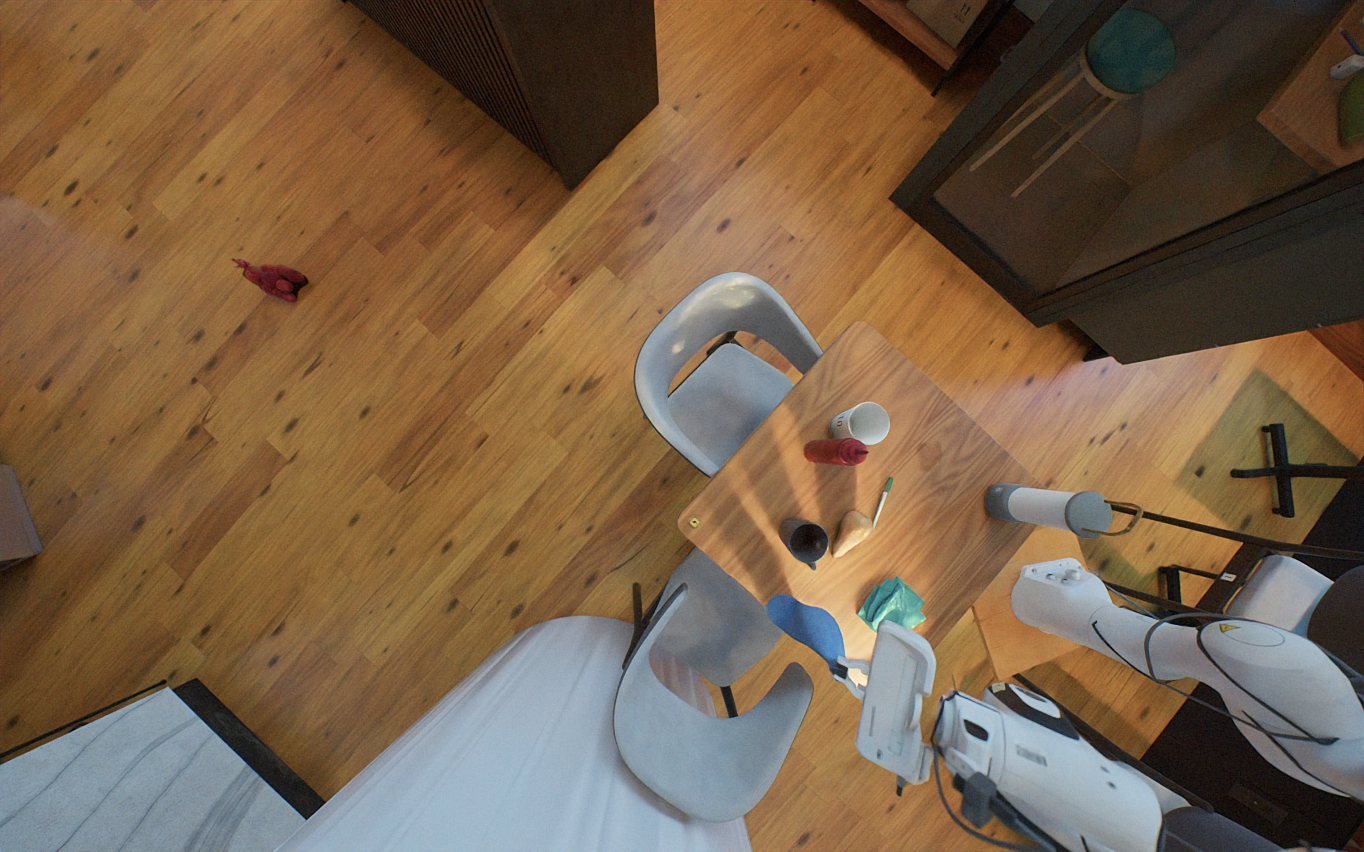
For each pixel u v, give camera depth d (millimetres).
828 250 1505
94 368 1455
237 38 1524
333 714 1405
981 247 1408
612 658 1129
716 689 1425
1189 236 959
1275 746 412
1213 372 1501
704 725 822
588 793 640
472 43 1062
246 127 1506
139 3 1528
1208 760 1289
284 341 1468
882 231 1512
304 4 1534
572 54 1074
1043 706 388
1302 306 922
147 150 1498
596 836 569
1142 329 1244
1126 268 1116
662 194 1509
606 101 1303
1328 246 817
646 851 583
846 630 708
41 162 1492
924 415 727
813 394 727
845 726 1423
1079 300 1291
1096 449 1481
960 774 321
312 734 1400
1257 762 1203
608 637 1262
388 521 1441
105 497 1432
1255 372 1503
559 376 1472
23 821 914
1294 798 1103
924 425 727
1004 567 757
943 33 1400
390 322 1475
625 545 1446
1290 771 414
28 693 1393
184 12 1528
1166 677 521
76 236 1479
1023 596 731
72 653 1403
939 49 1414
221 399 1455
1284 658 392
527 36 941
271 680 1408
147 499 1434
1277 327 988
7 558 1319
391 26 1373
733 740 795
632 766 650
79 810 986
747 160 1519
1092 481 1475
